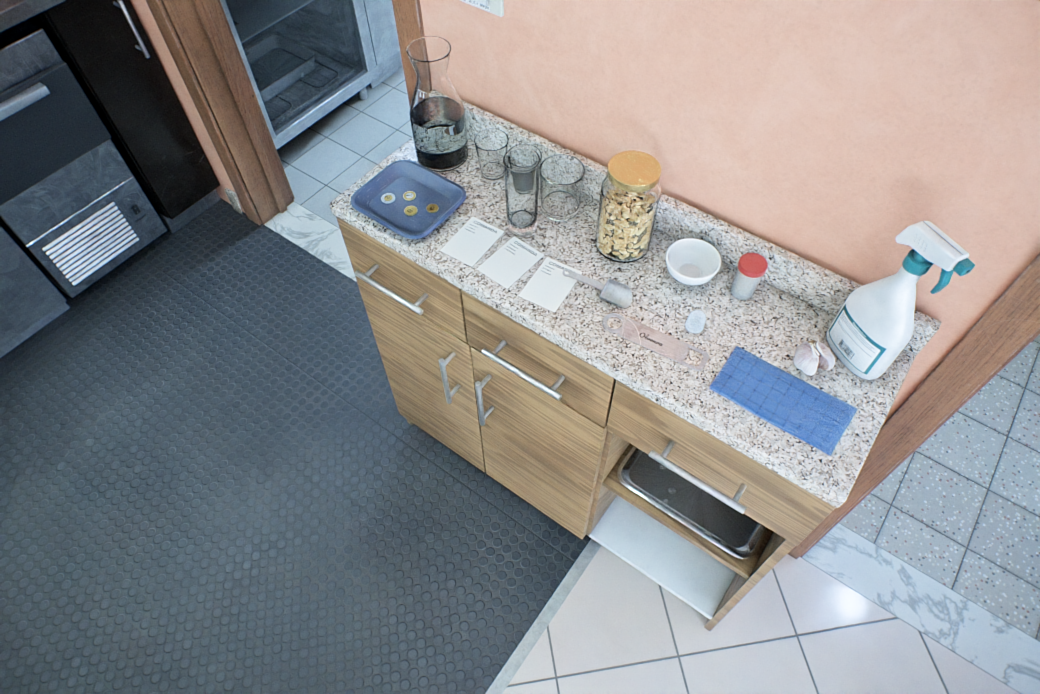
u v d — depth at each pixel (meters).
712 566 1.682
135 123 2.087
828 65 0.878
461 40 1.243
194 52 1.945
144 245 2.358
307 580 1.764
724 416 1.010
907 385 1.166
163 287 2.323
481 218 1.245
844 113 0.908
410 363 1.608
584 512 1.590
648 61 1.035
